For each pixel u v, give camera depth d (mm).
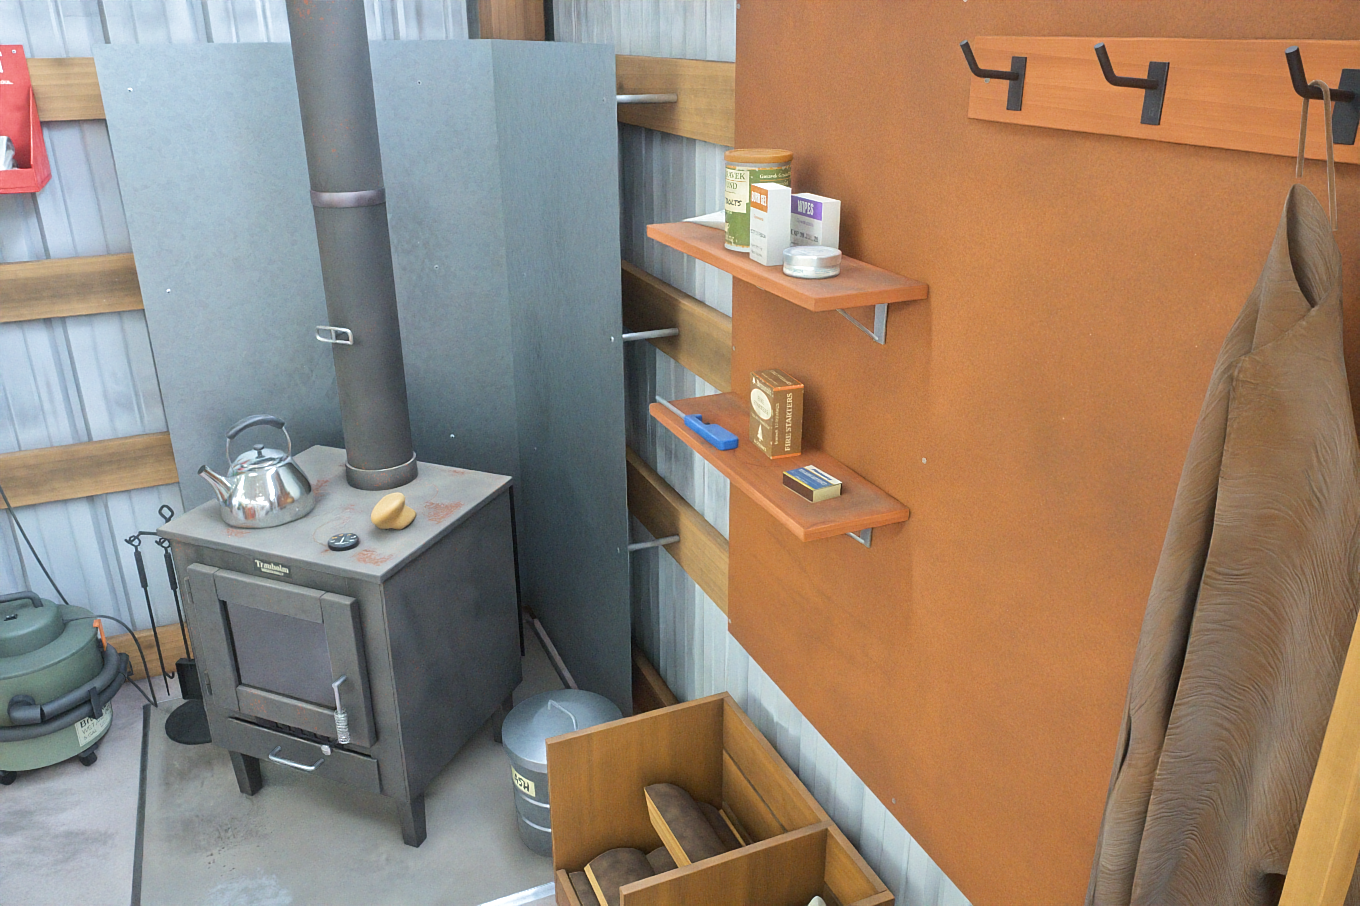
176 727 2803
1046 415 1204
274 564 2203
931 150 1321
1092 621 1187
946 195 1307
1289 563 867
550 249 2492
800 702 1914
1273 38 881
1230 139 908
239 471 2265
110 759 2727
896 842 1792
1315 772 839
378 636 2164
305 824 2483
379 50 2598
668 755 2196
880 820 1832
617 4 2384
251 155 2566
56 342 2722
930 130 1316
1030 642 1292
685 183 2177
